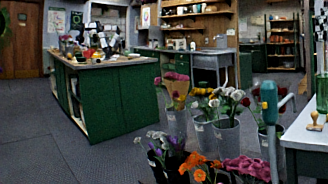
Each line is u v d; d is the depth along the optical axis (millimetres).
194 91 1280
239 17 7033
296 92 3834
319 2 1204
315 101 987
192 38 4268
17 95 1518
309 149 577
